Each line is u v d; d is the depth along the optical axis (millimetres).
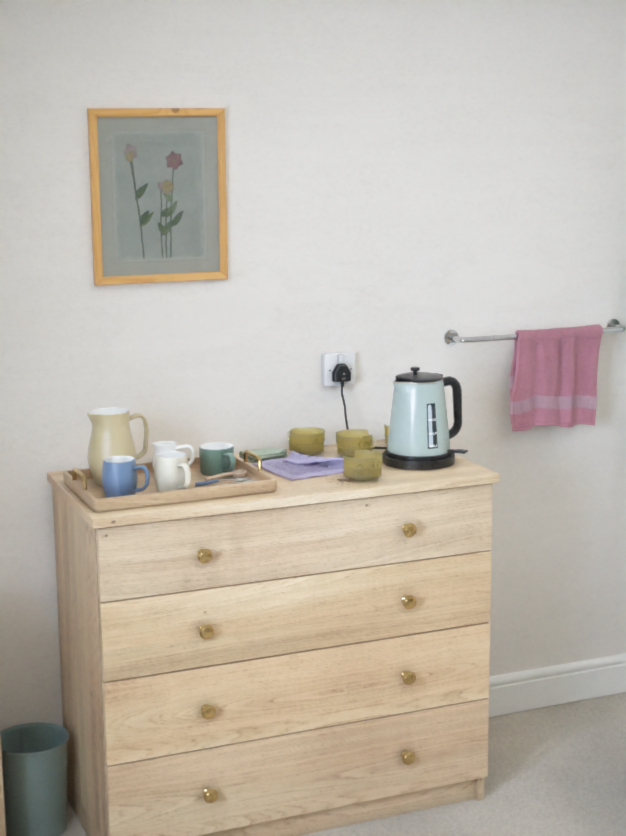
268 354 3649
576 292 3972
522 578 4076
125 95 3387
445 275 3804
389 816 3514
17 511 3469
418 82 3673
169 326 3533
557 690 4177
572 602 4159
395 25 3620
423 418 3440
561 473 4062
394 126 3669
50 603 3544
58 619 3534
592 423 3969
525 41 3770
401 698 3428
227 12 3446
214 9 3433
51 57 3305
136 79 3391
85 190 3392
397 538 3343
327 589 3296
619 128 3930
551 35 3797
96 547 3082
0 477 3438
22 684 3554
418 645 3419
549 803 3578
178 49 3416
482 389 3912
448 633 3446
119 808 3193
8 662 3530
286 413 3698
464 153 3760
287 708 3312
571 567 4135
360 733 3401
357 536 3301
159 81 3413
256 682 3268
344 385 3748
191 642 3187
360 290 3716
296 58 3534
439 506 3372
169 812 3243
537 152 3844
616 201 3969
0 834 3242
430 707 3464
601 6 3839
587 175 3917
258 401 3662
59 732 3481
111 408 3325
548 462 4038
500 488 3992
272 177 3567
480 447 3943
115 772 3173
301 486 3300
